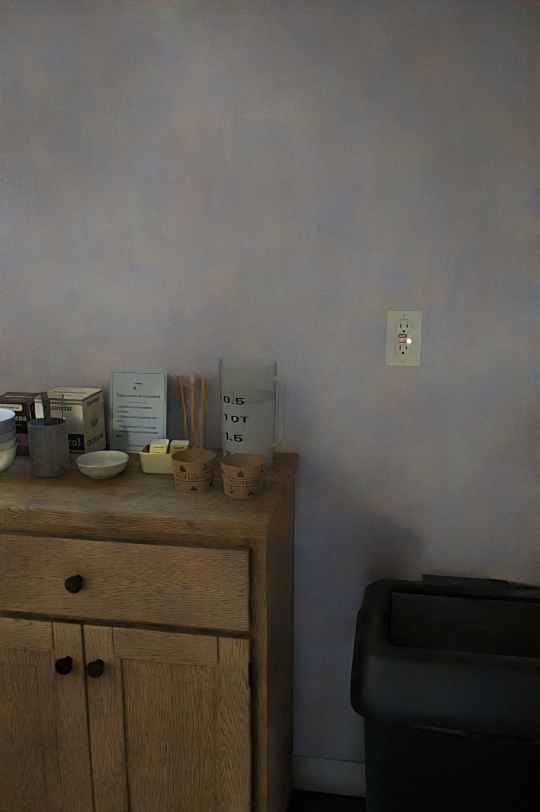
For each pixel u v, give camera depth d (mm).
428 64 1405
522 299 1474
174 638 1326
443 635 1293
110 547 1305
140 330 1618
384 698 1238
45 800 1459
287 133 1475
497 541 1595
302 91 1453
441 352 1523
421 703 1228
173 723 1370
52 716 1420
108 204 1566
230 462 1400
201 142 1506
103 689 1375
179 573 1295
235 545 1288
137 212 1560
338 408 1585
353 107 1444
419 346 1523
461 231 1464
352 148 1462
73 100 1529
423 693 1231
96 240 1588
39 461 1450
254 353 1588
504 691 1210
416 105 1425
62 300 1631
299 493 1644
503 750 1251
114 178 1552
